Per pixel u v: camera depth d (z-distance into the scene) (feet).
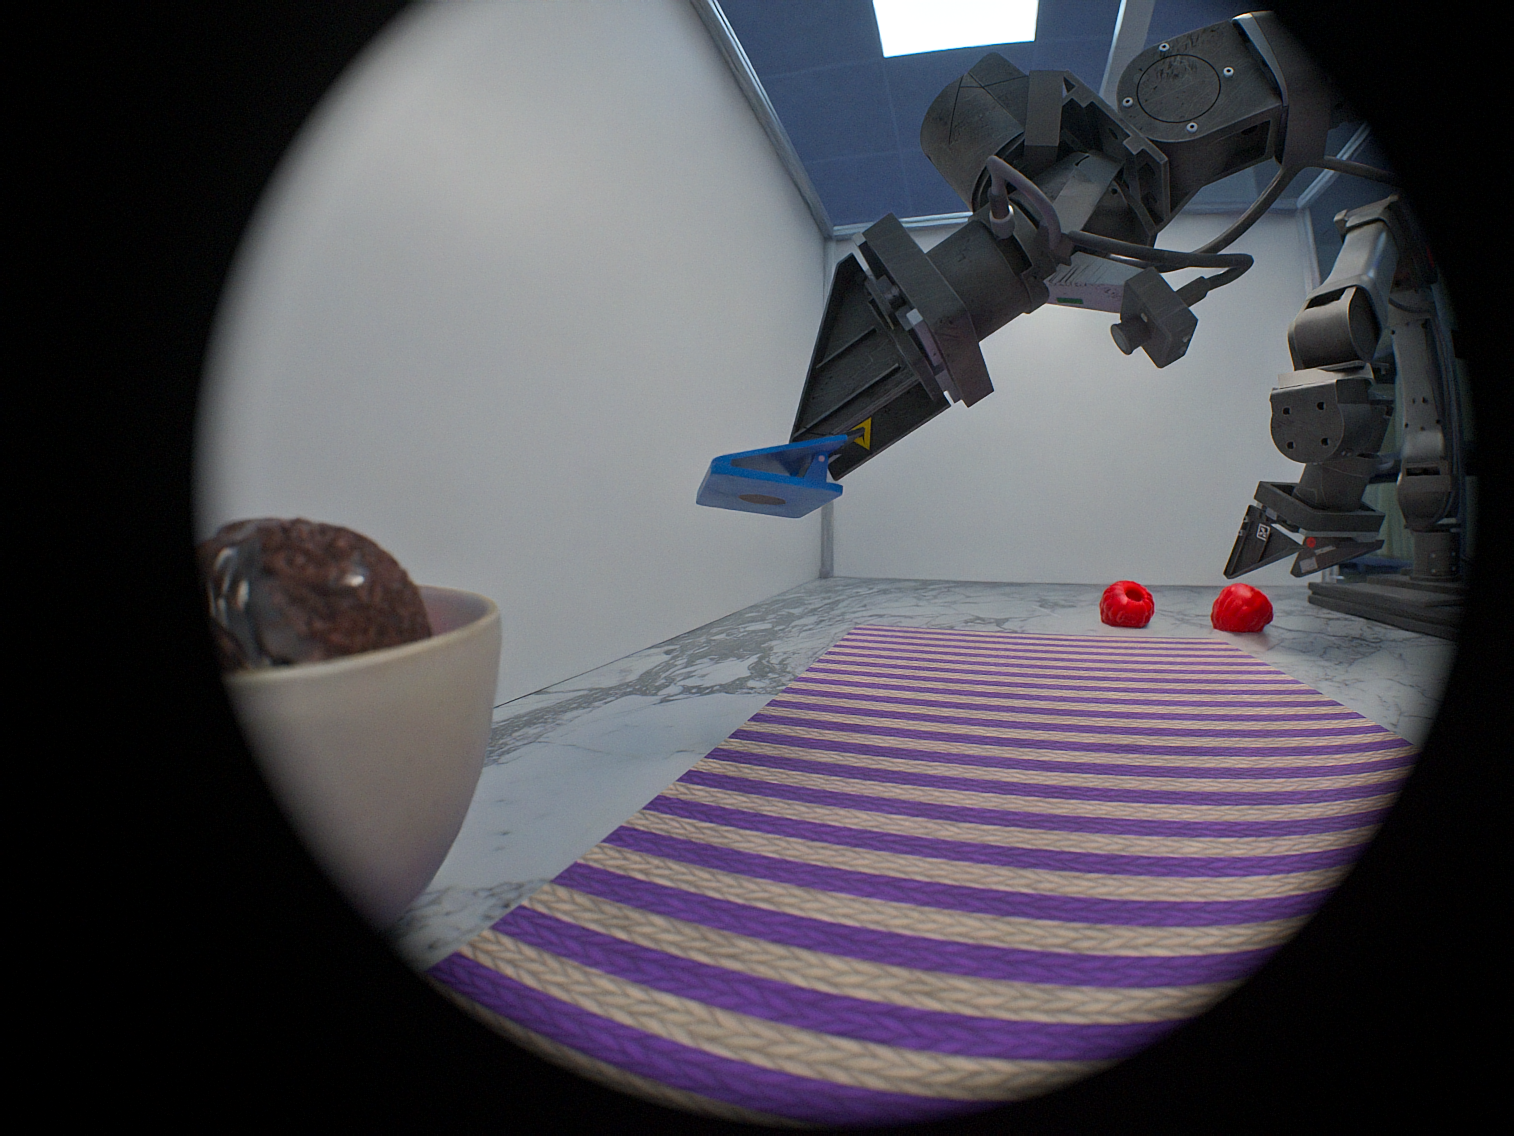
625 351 1.547
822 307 3.645
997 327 0.955
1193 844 0.602
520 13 1.075
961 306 0.793
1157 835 0.631
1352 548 1.485
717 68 2.073
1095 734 0.971
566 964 0.423
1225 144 0.798
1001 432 3.414
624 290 1.537
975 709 1.122
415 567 0.918
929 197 10.125
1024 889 0.547
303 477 0.727
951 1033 0.366
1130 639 1.735
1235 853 0.570
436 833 0.359
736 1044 0.354
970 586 3.155
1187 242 3.197
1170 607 2.373
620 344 1.524
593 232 1.396
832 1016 0.387
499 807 0.697
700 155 1.963
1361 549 1.542
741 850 0.626
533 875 0.559
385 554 0.371
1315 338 1.441
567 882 0.542
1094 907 0.509
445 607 0.580
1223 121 0.742
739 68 2.203
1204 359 3.149
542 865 0.579
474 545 1.049
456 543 1.007
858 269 0.960
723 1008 0.391
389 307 0.862
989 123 0.904
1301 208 2.969
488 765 0.820
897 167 9.209
